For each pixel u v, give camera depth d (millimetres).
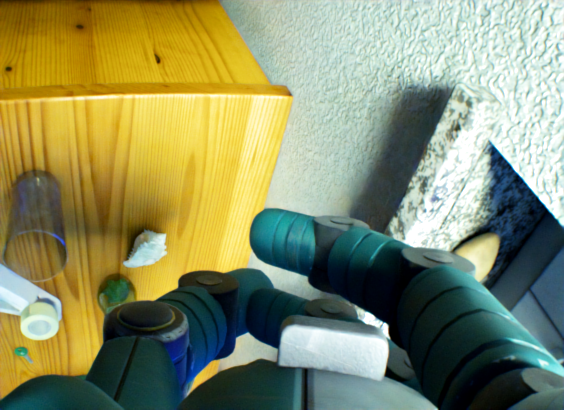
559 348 330
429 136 331
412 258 148
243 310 226
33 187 528
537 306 352
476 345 93
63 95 465
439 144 283
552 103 226
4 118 457
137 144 529
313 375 55
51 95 462
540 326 349
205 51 590
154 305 180
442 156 281
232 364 857
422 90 332
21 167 504
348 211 452
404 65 349
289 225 205
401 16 344
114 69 524
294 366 57
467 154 276
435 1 305
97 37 573
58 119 478
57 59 522
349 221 198
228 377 58
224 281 226
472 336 97
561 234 343
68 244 605
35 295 629
